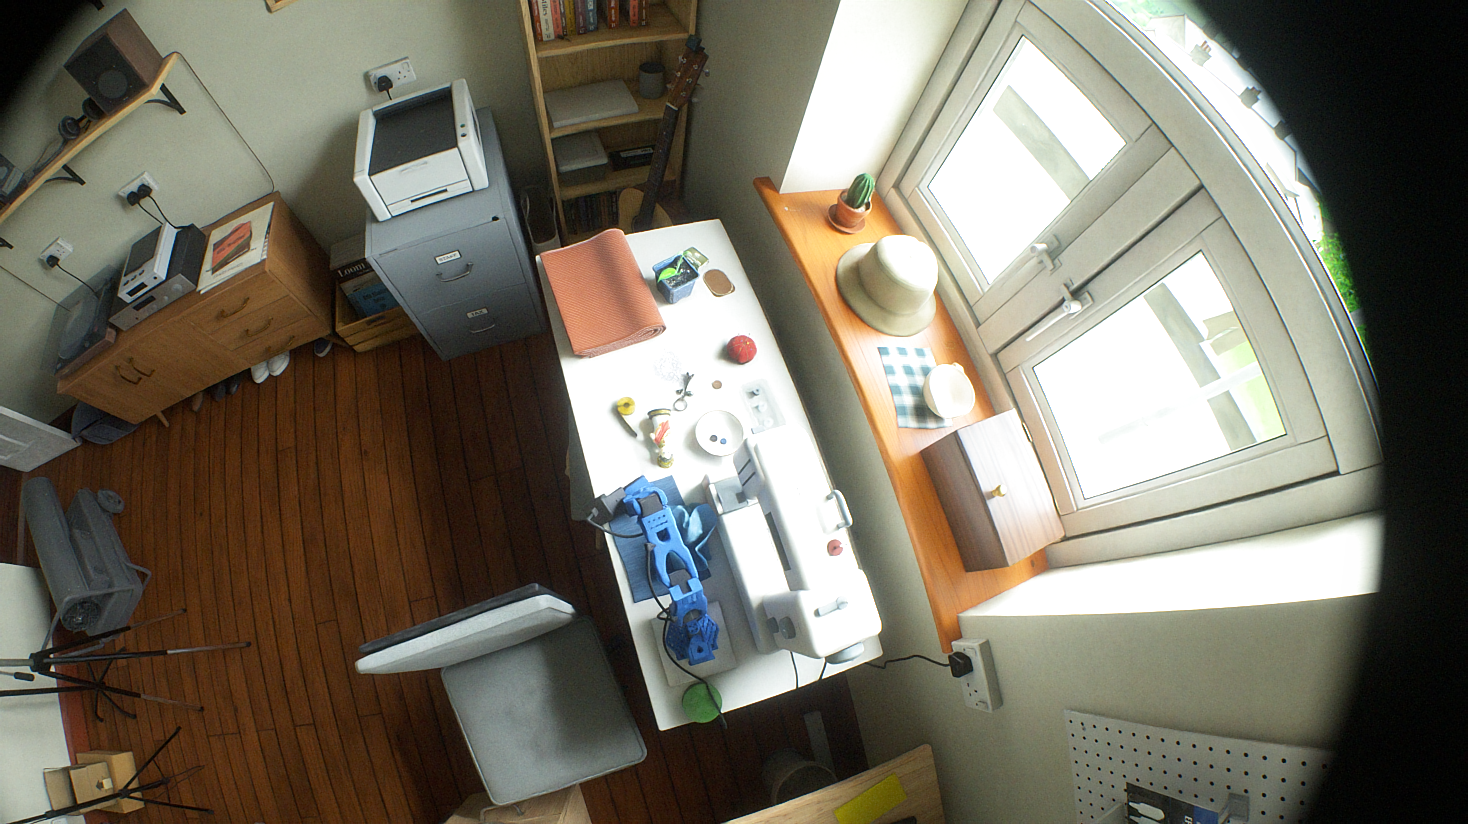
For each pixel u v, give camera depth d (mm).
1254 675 260
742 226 1383
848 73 738
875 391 968
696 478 1052
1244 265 328
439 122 1147
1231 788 257
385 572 1741
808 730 1593
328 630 1686
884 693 1255
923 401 964
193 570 1725
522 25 1015
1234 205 302
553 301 1150
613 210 1898
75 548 1373
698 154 1505
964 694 819
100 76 539
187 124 953
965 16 570
